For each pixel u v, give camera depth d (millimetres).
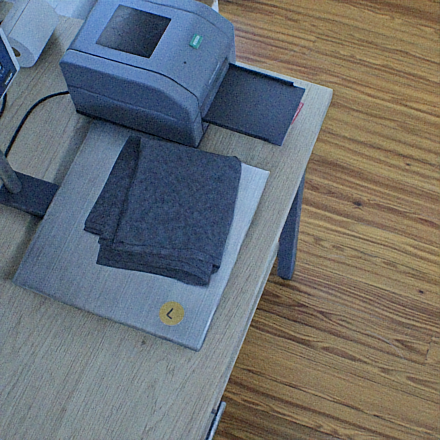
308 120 1296
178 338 1080
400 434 1899
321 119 1297
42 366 1126
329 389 1962
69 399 1102
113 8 1215
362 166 2249
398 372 1972
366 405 1938
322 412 1936
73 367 1124
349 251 2131
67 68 1185
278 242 1959
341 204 2197
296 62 2429
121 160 1197
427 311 2041
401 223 2161
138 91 1163
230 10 2540
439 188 2205
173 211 1134
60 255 1146
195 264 1094
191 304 1102
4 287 1186
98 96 1231
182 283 1117
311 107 1307
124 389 1106
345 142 2288
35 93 1350
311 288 2088
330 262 2119
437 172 2229
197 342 1076
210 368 1114
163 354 1127
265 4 2544
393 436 1898
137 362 1123
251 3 2549
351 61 2422
